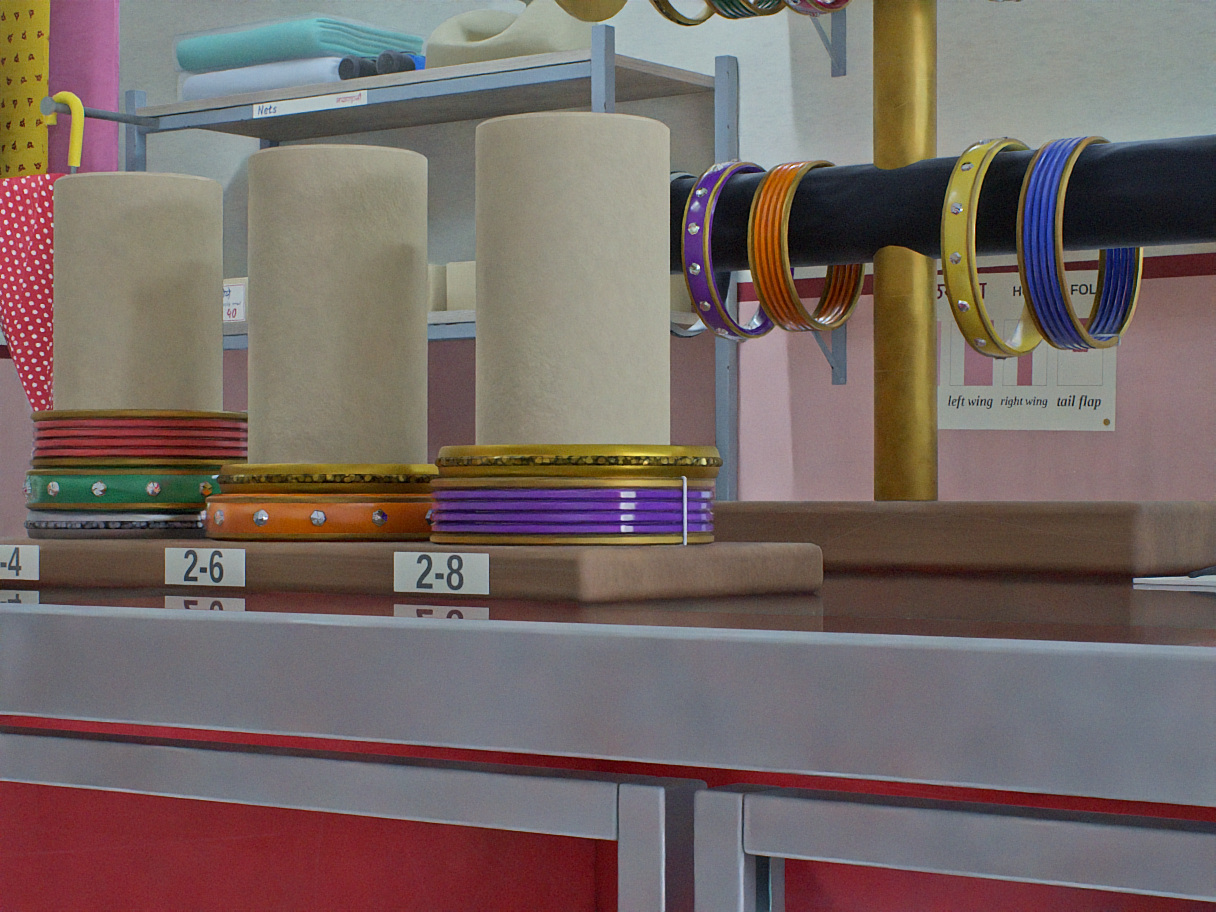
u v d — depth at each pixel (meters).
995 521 0.770
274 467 0.636
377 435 0.644
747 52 3.845
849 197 0.854
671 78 3.754
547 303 0.588
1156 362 3.439
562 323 0.587
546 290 0.588
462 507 0.587
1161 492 3.432
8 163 4.092
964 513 0.776
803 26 3.785
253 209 0.654
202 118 4.064
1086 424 3.498
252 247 0.655
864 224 0.852
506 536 0.580
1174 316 3.424
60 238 0.705
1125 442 3.465
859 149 3.724
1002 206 0.823
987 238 0.831
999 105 3.586
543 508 0.576
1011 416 3.567
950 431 3.627
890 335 0.851
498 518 0.580
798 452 3.782
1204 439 3.396
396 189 0.648
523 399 0.590
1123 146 0.808
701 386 3.889
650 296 0.596
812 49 3.775
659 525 0.583
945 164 0.841
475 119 4.166
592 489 0.577
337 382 0.641
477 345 0.604
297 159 0.643
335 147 0.642
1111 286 0.851
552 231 0.588
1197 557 0.782
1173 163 0.791
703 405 3.886
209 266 0.709
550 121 0.588
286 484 0.634
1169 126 3.432
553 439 0.587
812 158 3.773
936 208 0.836
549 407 0.588
